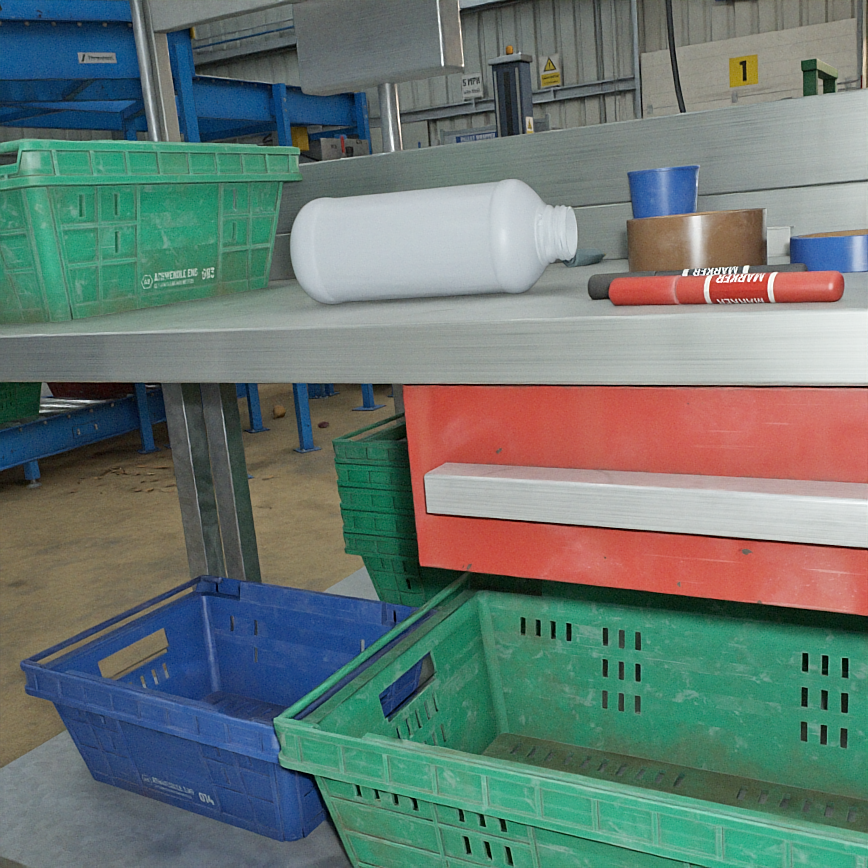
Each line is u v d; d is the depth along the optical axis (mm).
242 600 1334
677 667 1078
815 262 707
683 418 576
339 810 887
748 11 10592
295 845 1018
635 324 555
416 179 1257
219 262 1097
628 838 719
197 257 1068
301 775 995
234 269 1126
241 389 4840
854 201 972
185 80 3326
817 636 1006
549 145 1161
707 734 1066
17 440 3756
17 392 3815
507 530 653
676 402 576
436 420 660
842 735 1220
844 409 531
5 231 903
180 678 1317
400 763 809
